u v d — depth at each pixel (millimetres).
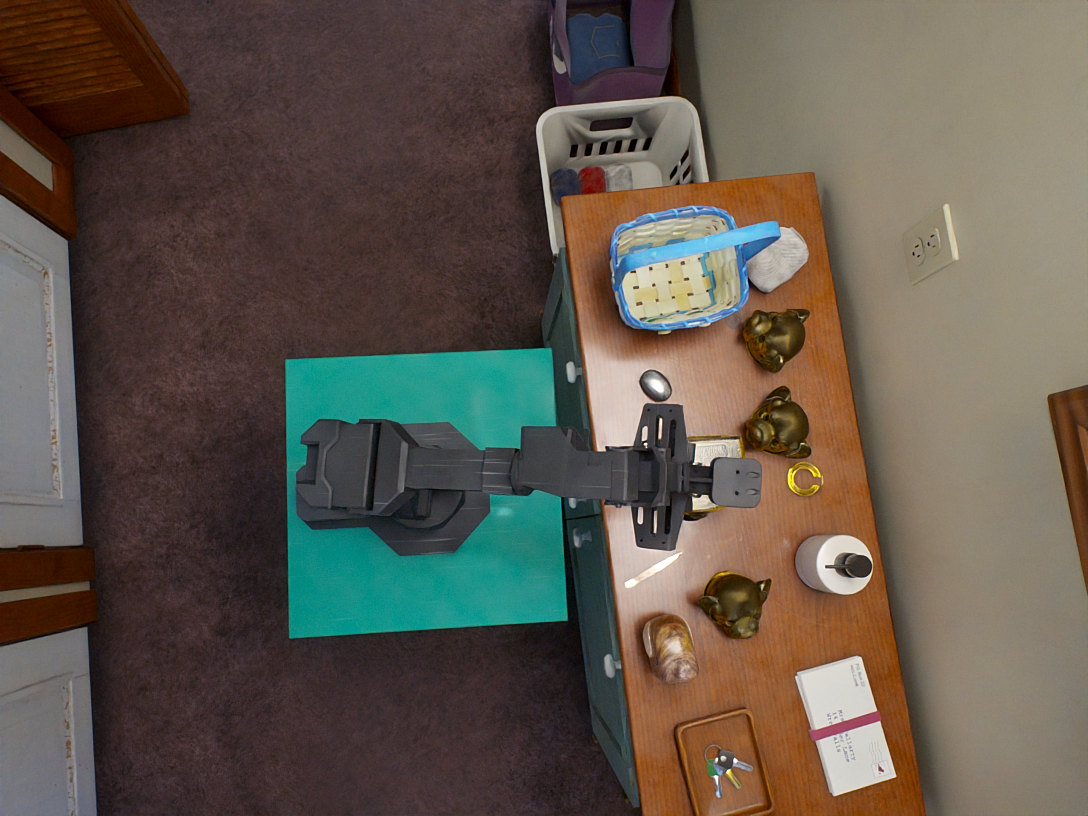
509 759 1985
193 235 2118
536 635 2028
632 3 2178
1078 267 843
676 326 1192
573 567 1939
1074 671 916
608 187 2149
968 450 1068
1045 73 858
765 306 1318
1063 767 953
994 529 1032
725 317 1312
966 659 1127
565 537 2064
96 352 2064
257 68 2188
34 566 1726
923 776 1283
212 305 2096
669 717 1224
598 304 1304
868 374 1312
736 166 1802
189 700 1964
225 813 1934
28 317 1858
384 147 2178
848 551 1180
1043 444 925
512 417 1411
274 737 1963
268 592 2007
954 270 1054
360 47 2212
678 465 868
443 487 897
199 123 2159
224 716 1963
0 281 1761
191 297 2095
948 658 1172
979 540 1066
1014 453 977
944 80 1029
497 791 1974
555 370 1918
